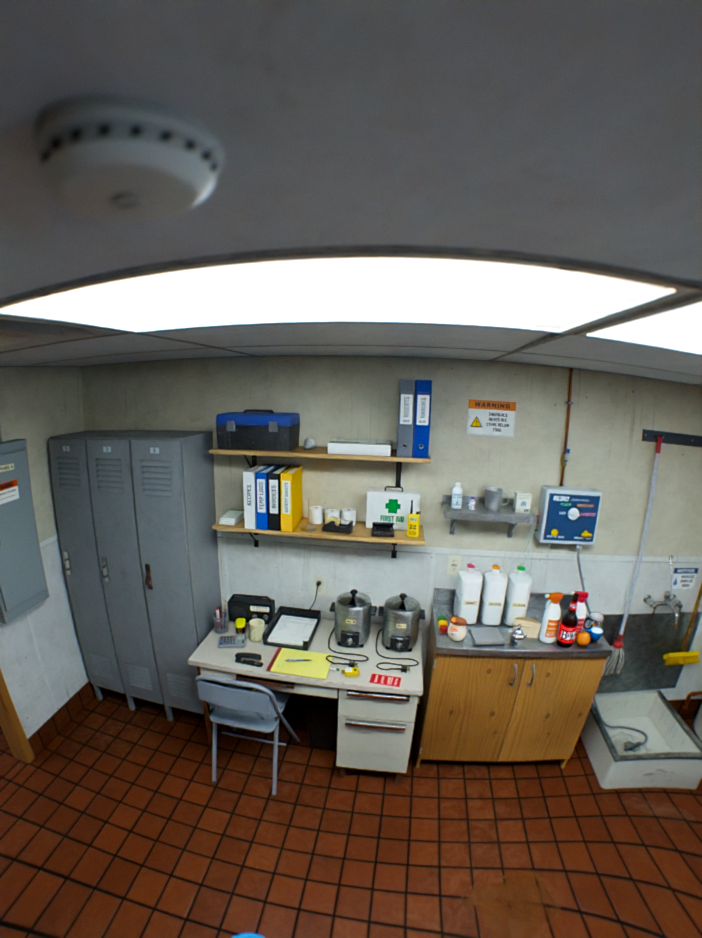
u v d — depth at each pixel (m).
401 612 2.166
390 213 0.374
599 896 1.372
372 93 0.185
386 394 2.234
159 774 2.090
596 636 1.918
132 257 0.487
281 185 0.314
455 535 2.337
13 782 1.800
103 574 2.337
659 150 0.203
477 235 0.415
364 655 2.187
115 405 2.512
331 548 2.475
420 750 2.176
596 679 1.921
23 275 0.479
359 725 2.001
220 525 2.280
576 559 2.243
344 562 2.480
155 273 0.567
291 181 0.306
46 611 2.272
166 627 2.336
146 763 2.159
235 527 2.254
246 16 0.137
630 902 1.356
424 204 0.346
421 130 0.221
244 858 1.616
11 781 1.804
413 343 1.538
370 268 0.601
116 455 2.147
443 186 0.303
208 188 0.258
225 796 1.998
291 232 0.437
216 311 0.956
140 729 2.436
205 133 0.215
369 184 0.311
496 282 0.623
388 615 2.205
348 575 2.494
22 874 1.400
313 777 2.182
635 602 2.233
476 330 1.173
